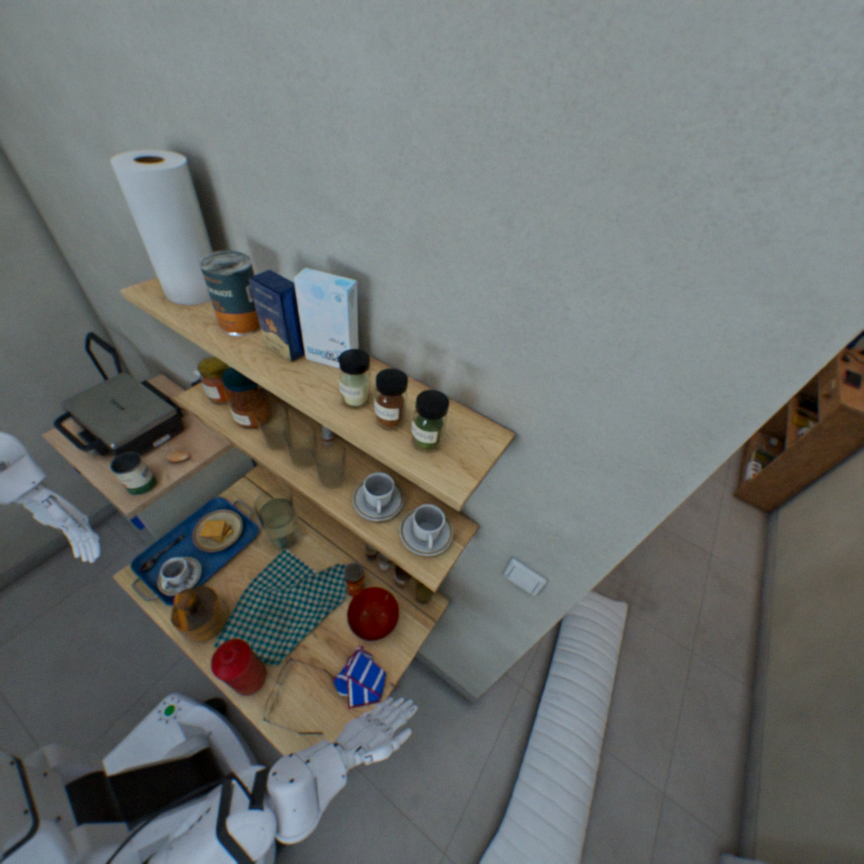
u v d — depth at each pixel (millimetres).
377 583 1181
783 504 2366
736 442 454
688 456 497
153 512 1190
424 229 526
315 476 895
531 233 451
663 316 423
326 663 1032
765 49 287
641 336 447
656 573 2111
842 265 326
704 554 2215
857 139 286
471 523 854
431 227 518
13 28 789
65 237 1272
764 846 1350
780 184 320
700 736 1643
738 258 361
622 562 2135
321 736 932
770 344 384
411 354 675
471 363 611
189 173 680
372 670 1015
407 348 672
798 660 1641
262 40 503
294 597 1125
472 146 434
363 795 1426
